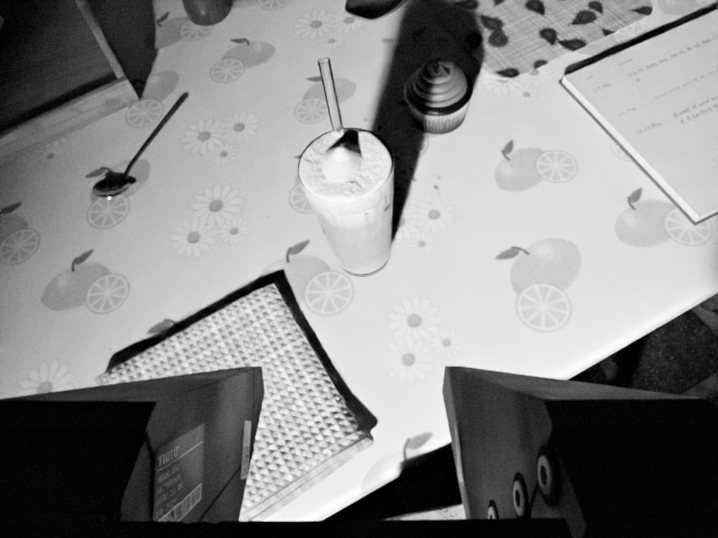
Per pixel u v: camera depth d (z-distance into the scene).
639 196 0.485
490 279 0.459
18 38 0.662
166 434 0.082
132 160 0.552
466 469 0.135
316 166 0.374
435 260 0.473
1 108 0.604
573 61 0.570
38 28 0.667
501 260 0.467
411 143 0.536
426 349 0.436
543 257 0.465
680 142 0.496
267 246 0.495
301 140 0.552
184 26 0.655
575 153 0.513
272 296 0.459
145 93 0.605
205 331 0.450
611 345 0.425
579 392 0.090
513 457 0.095
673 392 1.139
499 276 0.460
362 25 0.625
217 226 0.511
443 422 0.408
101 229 0.522
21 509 0.066
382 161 0.370
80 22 0.665
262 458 0.398
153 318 0.471
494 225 0.484
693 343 1.183
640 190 0.488
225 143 0.559
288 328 0.447
